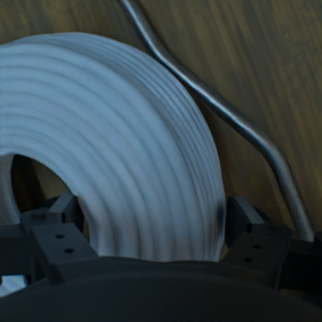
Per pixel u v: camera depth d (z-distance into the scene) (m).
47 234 0.097
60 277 0.072
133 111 0.135
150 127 0.136
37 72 0.144
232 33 0.208
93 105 0.140
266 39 0.205
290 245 0.122
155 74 0.162
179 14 0.212
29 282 0.116
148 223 0.141
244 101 0.212
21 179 0.248
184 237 0.139
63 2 0.225
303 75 0.204
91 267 0.076
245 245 0.098
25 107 0.149
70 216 0.139
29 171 0.246
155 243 0.143
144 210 0.140
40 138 0.151
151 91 0.148
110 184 0.144
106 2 0.220
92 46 0.161
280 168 0.191
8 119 0.150
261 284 0.074
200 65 0.214
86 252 0.088
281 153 0.193
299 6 0.198
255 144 0.194
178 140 0.142
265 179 0.216
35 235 0.095
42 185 0.245
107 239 0.150
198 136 0.161
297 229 0.196
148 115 0.135
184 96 0.168
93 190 0.148
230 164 0.219
